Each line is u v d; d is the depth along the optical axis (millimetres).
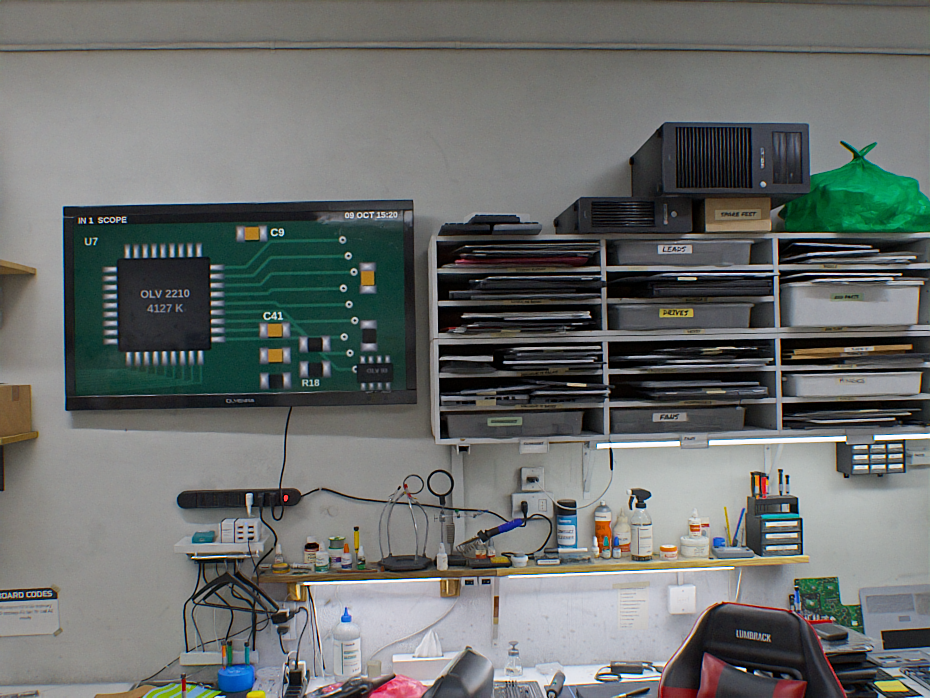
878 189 2629
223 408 2886
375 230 2844
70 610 2845
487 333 2605
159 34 2886
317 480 2903
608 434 2619
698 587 2980
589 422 2833
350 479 2910
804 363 3010
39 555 2841
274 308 2832
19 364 2844
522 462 2948
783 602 2999
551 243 2704
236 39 2903
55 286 2855
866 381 2663
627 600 2962
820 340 3015
